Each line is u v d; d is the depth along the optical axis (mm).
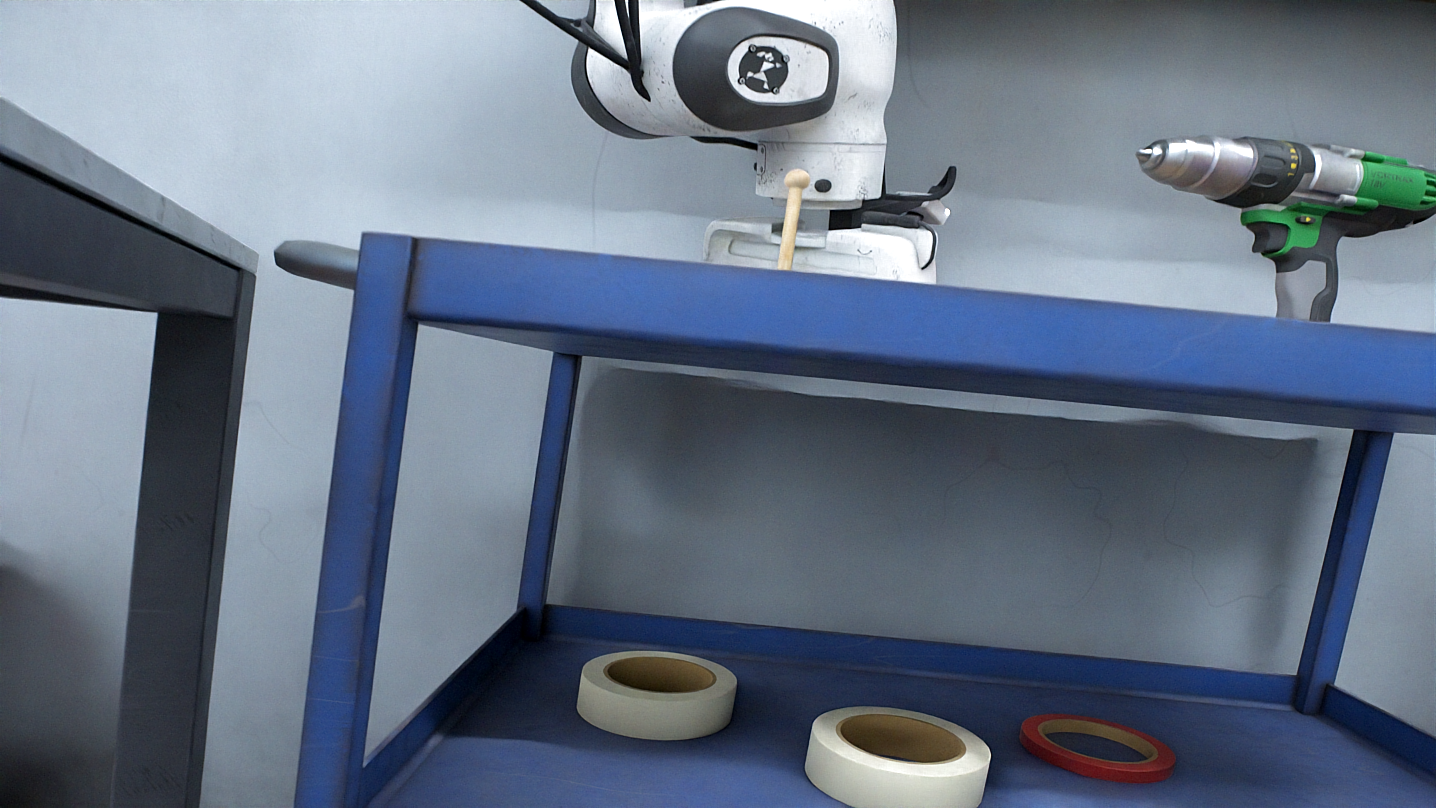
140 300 321
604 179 814
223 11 807
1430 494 826
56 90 816
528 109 810
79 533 855
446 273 373
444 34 805
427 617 856
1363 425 615
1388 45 790
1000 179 807
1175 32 792
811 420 831
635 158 812
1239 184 561
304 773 390
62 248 247
